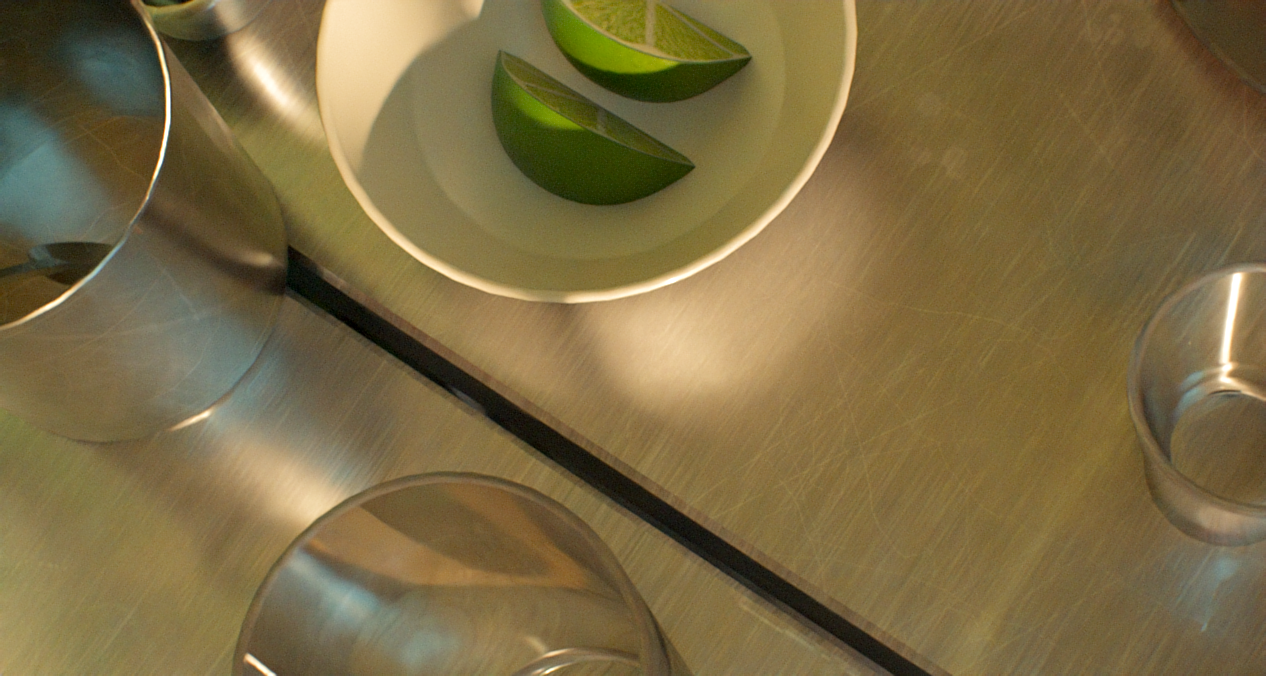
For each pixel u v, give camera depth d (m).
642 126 0.498
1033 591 0.462
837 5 0.464
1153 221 0.481
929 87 0.498
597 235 0.482
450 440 0.490
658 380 0.487
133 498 0.497
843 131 0.498
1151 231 0.481
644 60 0.479
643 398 0.487
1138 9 0.496
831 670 0.464
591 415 0.487
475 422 0.491
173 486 0.497
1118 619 0.458
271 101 0.521
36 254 0.492
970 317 0.481
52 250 0.500
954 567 0.466
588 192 0.487
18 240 0.516
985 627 0.462
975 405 0.475
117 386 0.465
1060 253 0.482
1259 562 0.457
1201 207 0.481
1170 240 0.480
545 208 0.490
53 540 0.497
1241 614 0.455
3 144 0.513
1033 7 0.500
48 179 0.520
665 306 0.492
